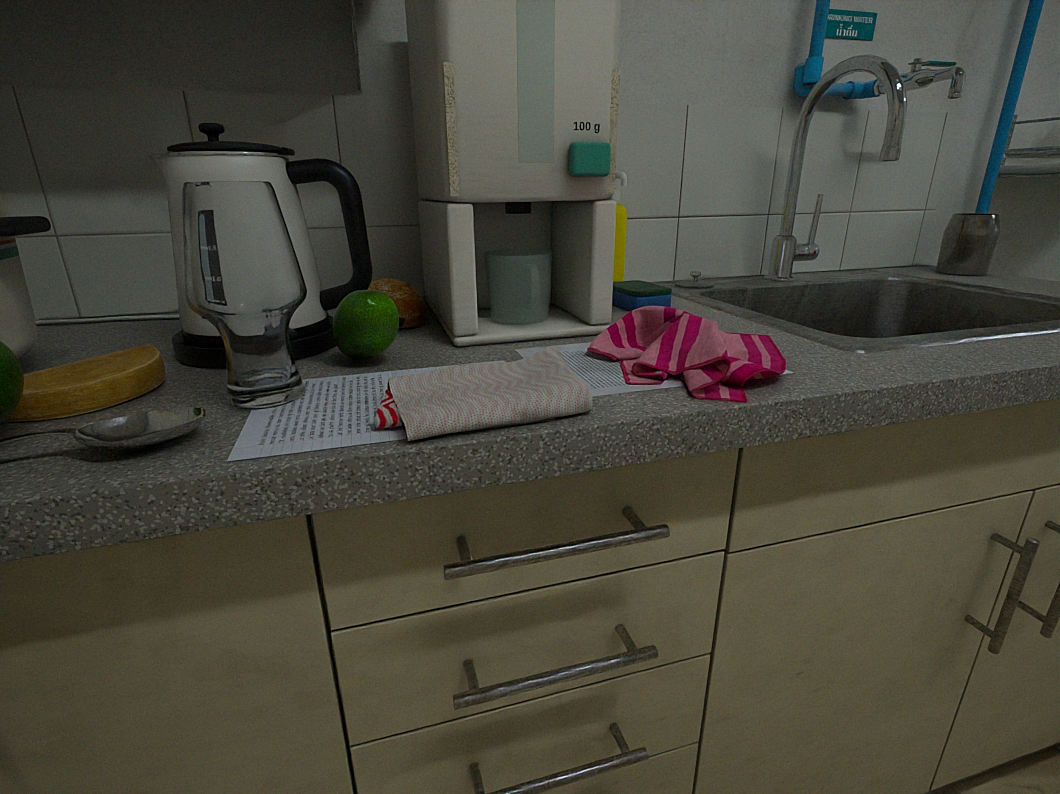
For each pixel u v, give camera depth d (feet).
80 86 2.410
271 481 1.198
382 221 2.913
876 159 3.620
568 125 1.922
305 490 1.226
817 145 3.468
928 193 3.824
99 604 1.315
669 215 3.348
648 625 1.852
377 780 1.745
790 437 1.573
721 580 1.900
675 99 3.144
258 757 1.589
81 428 1.262
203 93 2.524
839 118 3.449
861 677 2.303
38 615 1.284
